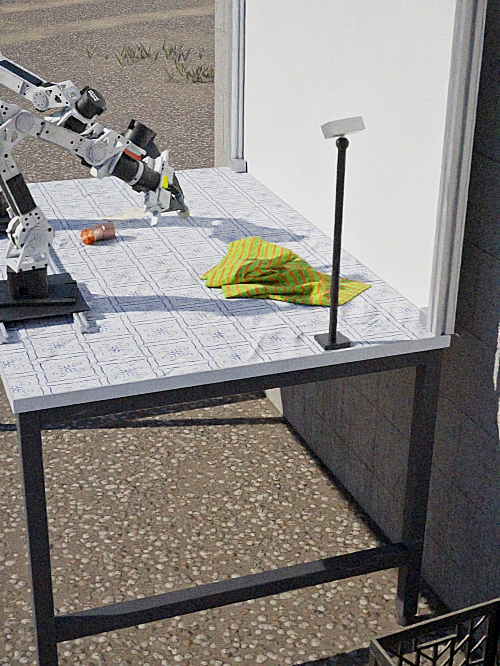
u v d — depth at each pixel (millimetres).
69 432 3536
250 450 3452
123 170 2429
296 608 2751
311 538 3026
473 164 2360
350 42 2645
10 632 2650
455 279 2310
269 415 3662
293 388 3528
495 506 2473
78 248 2812
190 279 2630
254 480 3292
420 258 2451
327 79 2799
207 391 2216
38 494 2173
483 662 2398
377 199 2617
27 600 2761
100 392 2119
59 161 6430
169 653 2592
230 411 3683
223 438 3518
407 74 2397
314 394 3371
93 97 2698
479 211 2365
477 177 2353
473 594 2621
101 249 2808
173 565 2904
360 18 2577
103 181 3354
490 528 2507
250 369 2219
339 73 2726
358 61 2617
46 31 10584
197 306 2480
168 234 2921
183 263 2726
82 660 2565
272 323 2401
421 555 2611
